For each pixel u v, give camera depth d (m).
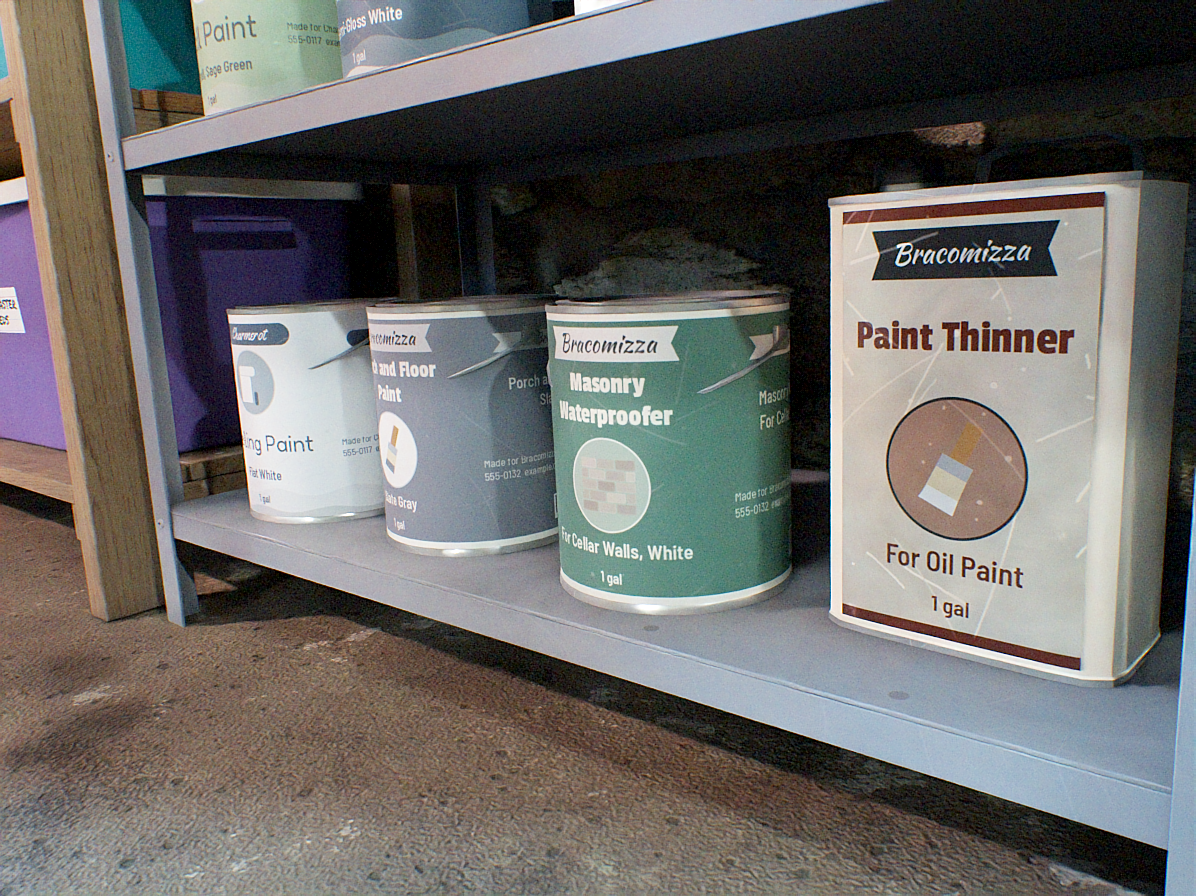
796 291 1.022
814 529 0.769
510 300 0.723
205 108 0.832
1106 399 0.450
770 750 0.665
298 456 0.851
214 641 0.914
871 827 0.571
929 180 0.528
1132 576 0.473
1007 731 0.436
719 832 0.573
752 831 0.572
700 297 0.631
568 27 0.516
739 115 0.884
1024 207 0.456
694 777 0.635
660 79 0.690
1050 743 0.424
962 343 0.487
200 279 1.113
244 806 0.625
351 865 0.558
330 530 0.835
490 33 0.666
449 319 0.707
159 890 0.543
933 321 0.496
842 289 0.531
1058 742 0.424
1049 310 0.456
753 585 0.609
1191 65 0.710
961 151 0.892
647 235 1.131
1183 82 0.715
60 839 0.598
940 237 0.486
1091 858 0.532
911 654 0.524
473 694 0.774
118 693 0.808
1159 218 0.446
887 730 0.464
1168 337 0.478
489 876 0.541
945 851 0.545
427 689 0.788
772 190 1.017
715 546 0.593
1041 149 0.843
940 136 0.902
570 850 0.562
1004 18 0.553
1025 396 0.470
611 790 0.624
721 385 0.575
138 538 0.995
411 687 0.793
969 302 0.481
